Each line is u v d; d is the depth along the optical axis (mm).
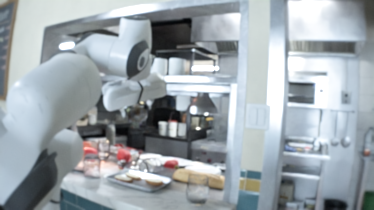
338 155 2880
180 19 4505
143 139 4765
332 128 2930
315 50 2923
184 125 3275
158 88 855
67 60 408
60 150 612
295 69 3158
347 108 2853
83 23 1392
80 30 1550
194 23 2842
